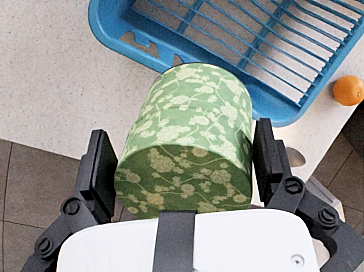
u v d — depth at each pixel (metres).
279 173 0.138
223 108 0.152
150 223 0.098
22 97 0.256
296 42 0.437
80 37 0.264
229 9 0.351
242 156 0.151
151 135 0.126
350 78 0.498
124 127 0.371
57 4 0.221
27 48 0.228
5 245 0.992
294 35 0.427
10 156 0.840
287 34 0.420
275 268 0.103
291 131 0.543
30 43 0.227
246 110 0.179
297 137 0.559
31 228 1.052
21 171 0.903
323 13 0.425
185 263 0.092
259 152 0.153
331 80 0.519
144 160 0.128
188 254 0.095
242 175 0.149
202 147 0.129
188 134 0.129
